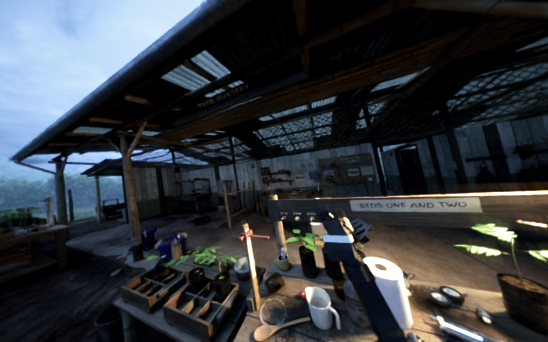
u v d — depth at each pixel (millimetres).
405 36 1155
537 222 501
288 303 577
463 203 571
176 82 1370
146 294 777
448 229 1900
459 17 1187
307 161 3564
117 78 1074
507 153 2302
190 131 2240
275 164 3912
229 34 902
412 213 634
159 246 1671
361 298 240
